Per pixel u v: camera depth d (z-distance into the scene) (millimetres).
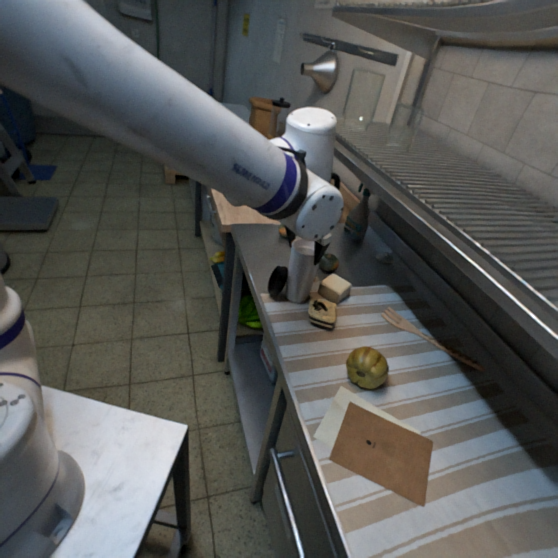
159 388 1715
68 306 2039
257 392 1558
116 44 307
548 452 752
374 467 661
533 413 830
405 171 796
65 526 596
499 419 798
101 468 675
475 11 542
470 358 928
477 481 670
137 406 1619
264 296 1017
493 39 908
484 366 934
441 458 697
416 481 650
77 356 1777
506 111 905
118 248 2575
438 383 859
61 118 4161
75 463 641
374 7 783
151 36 4171
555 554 617
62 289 2142
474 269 565
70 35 280
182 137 374
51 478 543
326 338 920
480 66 971
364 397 790
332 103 1840
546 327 456
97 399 1610
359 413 752
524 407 840
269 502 1150
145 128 350
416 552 561
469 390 857
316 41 1967
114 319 2021
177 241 2777
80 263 2368
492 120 946
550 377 832
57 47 277
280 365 828
